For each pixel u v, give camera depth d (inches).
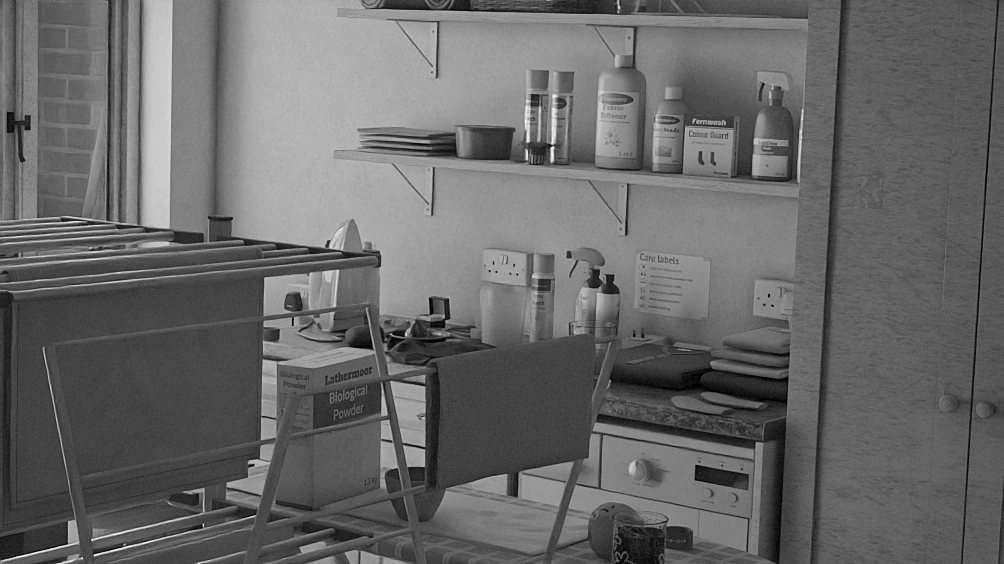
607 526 111.78
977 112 143.49
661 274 186.87
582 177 179.65
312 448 121.64
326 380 122.14
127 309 102.11
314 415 121.38
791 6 176.49
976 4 142.94
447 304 199.41
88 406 100.59
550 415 91.50
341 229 194.45
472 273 200.70
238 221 220.29
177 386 105.56
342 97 209.58
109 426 101.88
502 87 196.65
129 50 216.22
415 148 193.38
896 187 148.13
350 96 208.89
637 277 188.54
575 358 92.59
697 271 184.43
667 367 168.95
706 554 115.13
